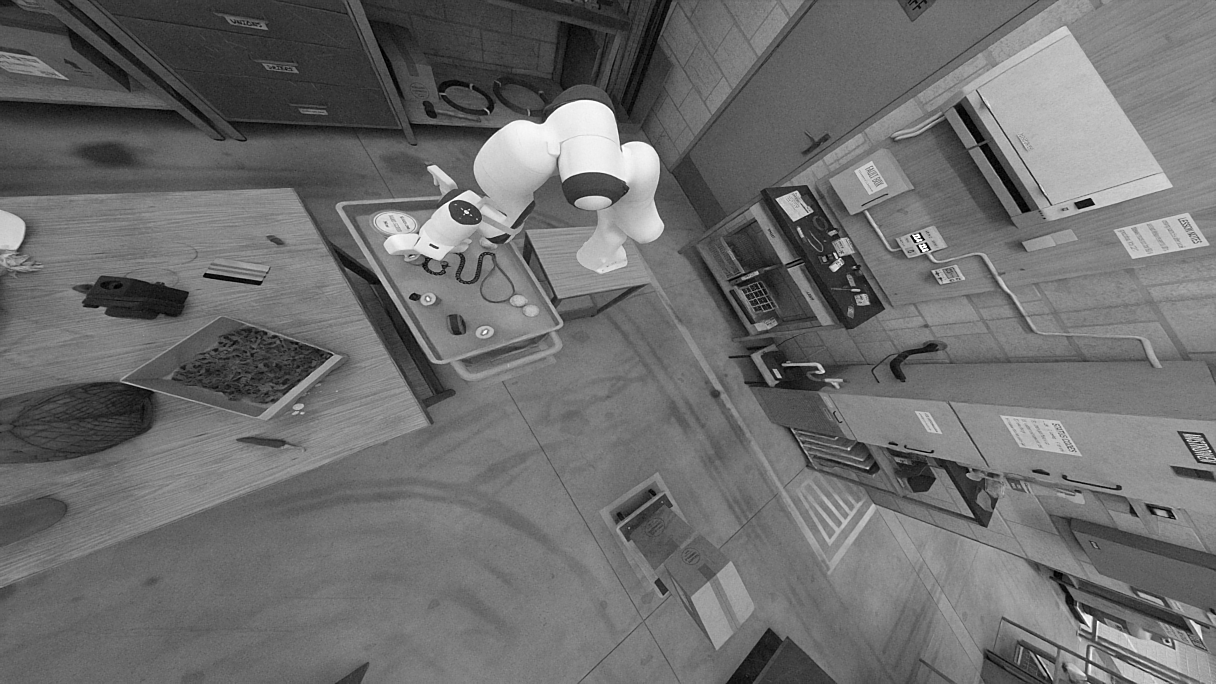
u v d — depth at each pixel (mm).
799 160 1708
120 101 1088
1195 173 855
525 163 398
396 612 1140
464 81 1730
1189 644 2740
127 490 510
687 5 1784
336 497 1159
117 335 553
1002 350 1394
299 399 631
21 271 526
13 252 524
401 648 1120
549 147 398
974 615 2599
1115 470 930
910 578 2390
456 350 796
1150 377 974
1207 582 1166
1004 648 2647
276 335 636
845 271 1609
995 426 1123
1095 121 856
